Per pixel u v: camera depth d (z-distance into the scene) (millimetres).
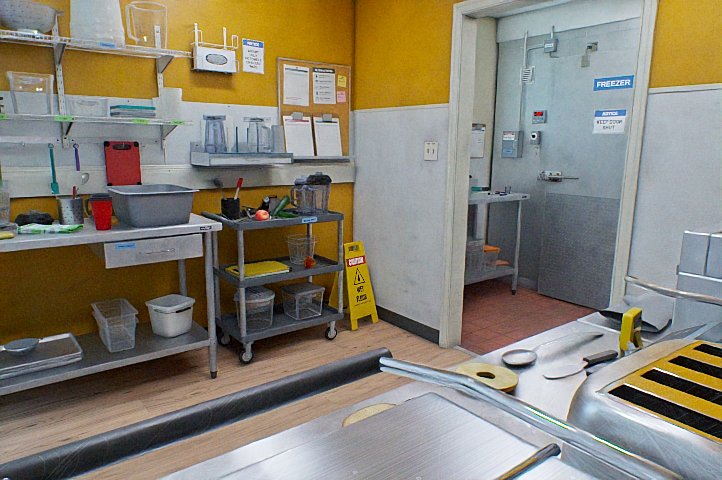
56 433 2284
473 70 3022
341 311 3359
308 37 3477
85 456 367
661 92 2121
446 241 3178
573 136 4068
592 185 3986
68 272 2795
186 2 2955
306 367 2985
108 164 2793
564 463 377
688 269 1060
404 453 388
